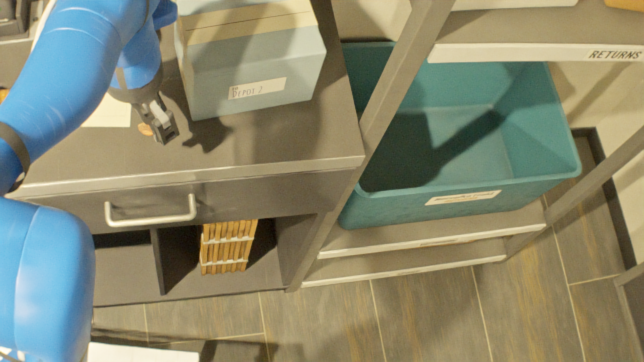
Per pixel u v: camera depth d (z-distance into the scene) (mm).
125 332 1743
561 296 1983
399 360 1833
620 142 2050
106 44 515
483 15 855
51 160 948
